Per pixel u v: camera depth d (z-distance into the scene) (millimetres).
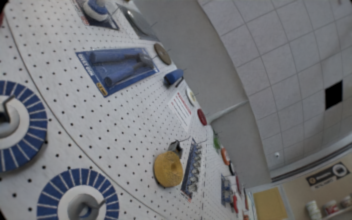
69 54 187
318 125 1913
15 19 88
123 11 466
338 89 1449
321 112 1775
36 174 90
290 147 2343
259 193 2516
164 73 586
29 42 115
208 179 514
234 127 935
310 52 1399
